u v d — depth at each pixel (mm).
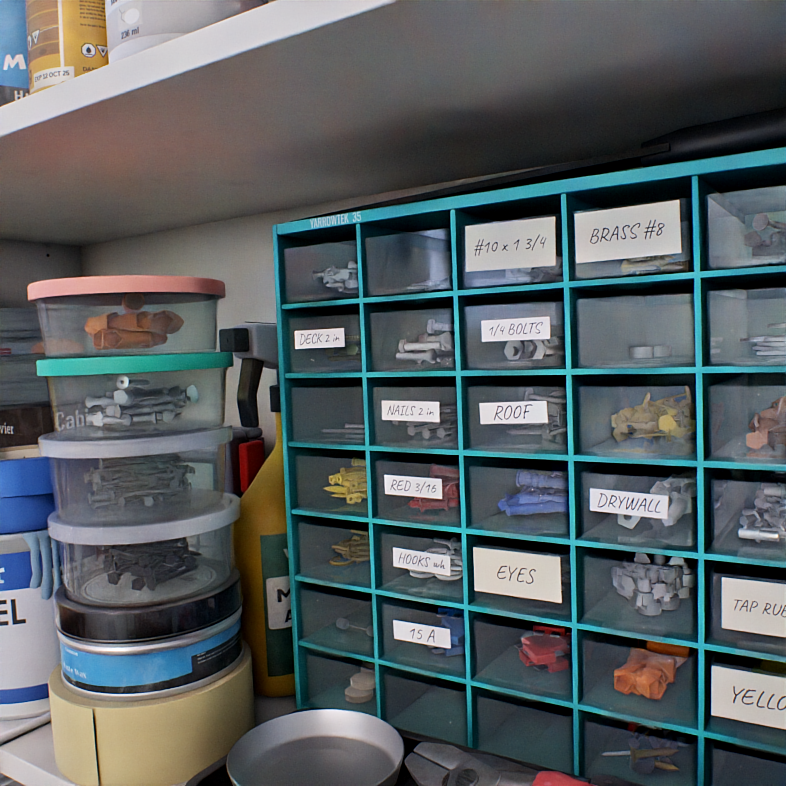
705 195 354
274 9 296
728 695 348
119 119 387
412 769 368
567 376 380
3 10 469
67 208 613
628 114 415
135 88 343
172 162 481
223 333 497
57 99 375
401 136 444
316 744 424
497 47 313
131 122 393
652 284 376
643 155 360
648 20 289
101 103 361
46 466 495
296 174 531
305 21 288
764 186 371
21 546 488
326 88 355
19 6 470
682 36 306
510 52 319
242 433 640
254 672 512
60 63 395
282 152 469
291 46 303
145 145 439
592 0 271
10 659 489
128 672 410
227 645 444
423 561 435
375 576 454
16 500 490
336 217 449
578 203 389
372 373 444
